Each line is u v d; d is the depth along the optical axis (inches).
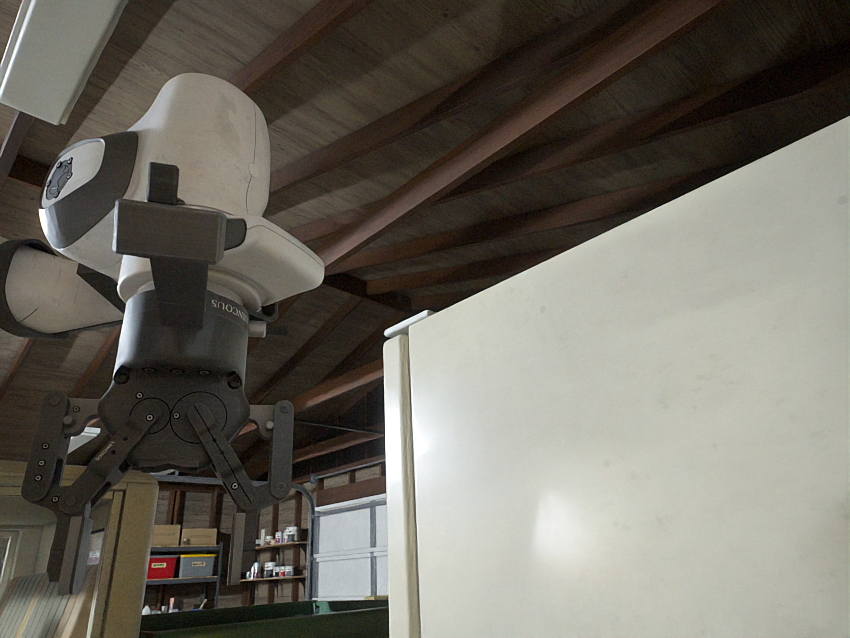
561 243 158.31
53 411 12.43
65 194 15.43
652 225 23.68
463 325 30.36
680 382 21.22
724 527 18.97
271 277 14.04
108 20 53.04
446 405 29.80
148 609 281.91
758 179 20.99
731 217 21.37
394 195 91.93
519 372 26.84
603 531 21.95
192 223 9.56
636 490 21.42
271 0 82.42
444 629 26.30
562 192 128.07
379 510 256.85
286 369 257.83
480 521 26.34
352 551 261.40
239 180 15.26
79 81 59.23
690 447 20.39
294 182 130.07
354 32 86.48
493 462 26.64
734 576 18.41
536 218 138.04
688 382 21.01
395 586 29.24
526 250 167.81
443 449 29.17
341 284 218.28
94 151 15.57
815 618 16.66
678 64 83.00
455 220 153.29
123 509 83.50
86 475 12.15
